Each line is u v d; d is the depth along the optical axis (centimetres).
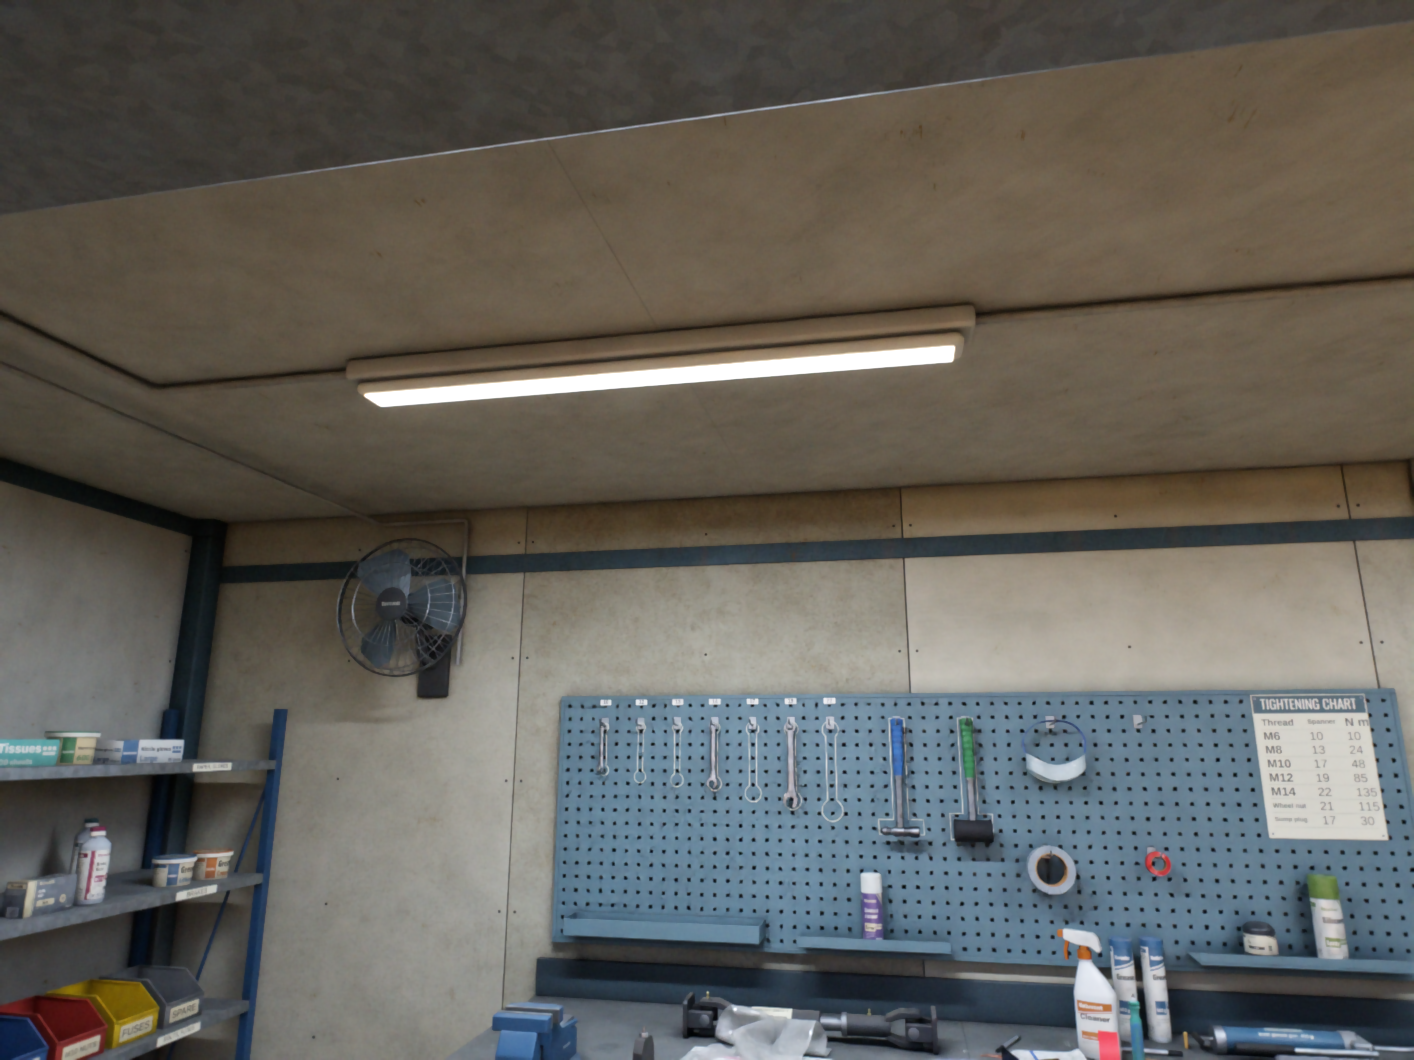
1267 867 229.6
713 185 125.3
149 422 219.0
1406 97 107.7
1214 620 248.4
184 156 84.5
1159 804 238.0
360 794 286.9
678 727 268.2
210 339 173.6
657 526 287.8
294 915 281.9
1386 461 248.4
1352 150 117.5
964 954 239.0
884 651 264.4
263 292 155.4
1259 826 232.1
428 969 269.6
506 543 297.0
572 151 118.1
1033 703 252.9
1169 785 238.5
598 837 265.6
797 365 166.7
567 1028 201.7
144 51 71.6
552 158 119.5
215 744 301.4
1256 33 69.6
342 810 286.8
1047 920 236.9
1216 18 68.2
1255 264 145.8
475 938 268.9
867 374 190.0
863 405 207.5
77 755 221.7
